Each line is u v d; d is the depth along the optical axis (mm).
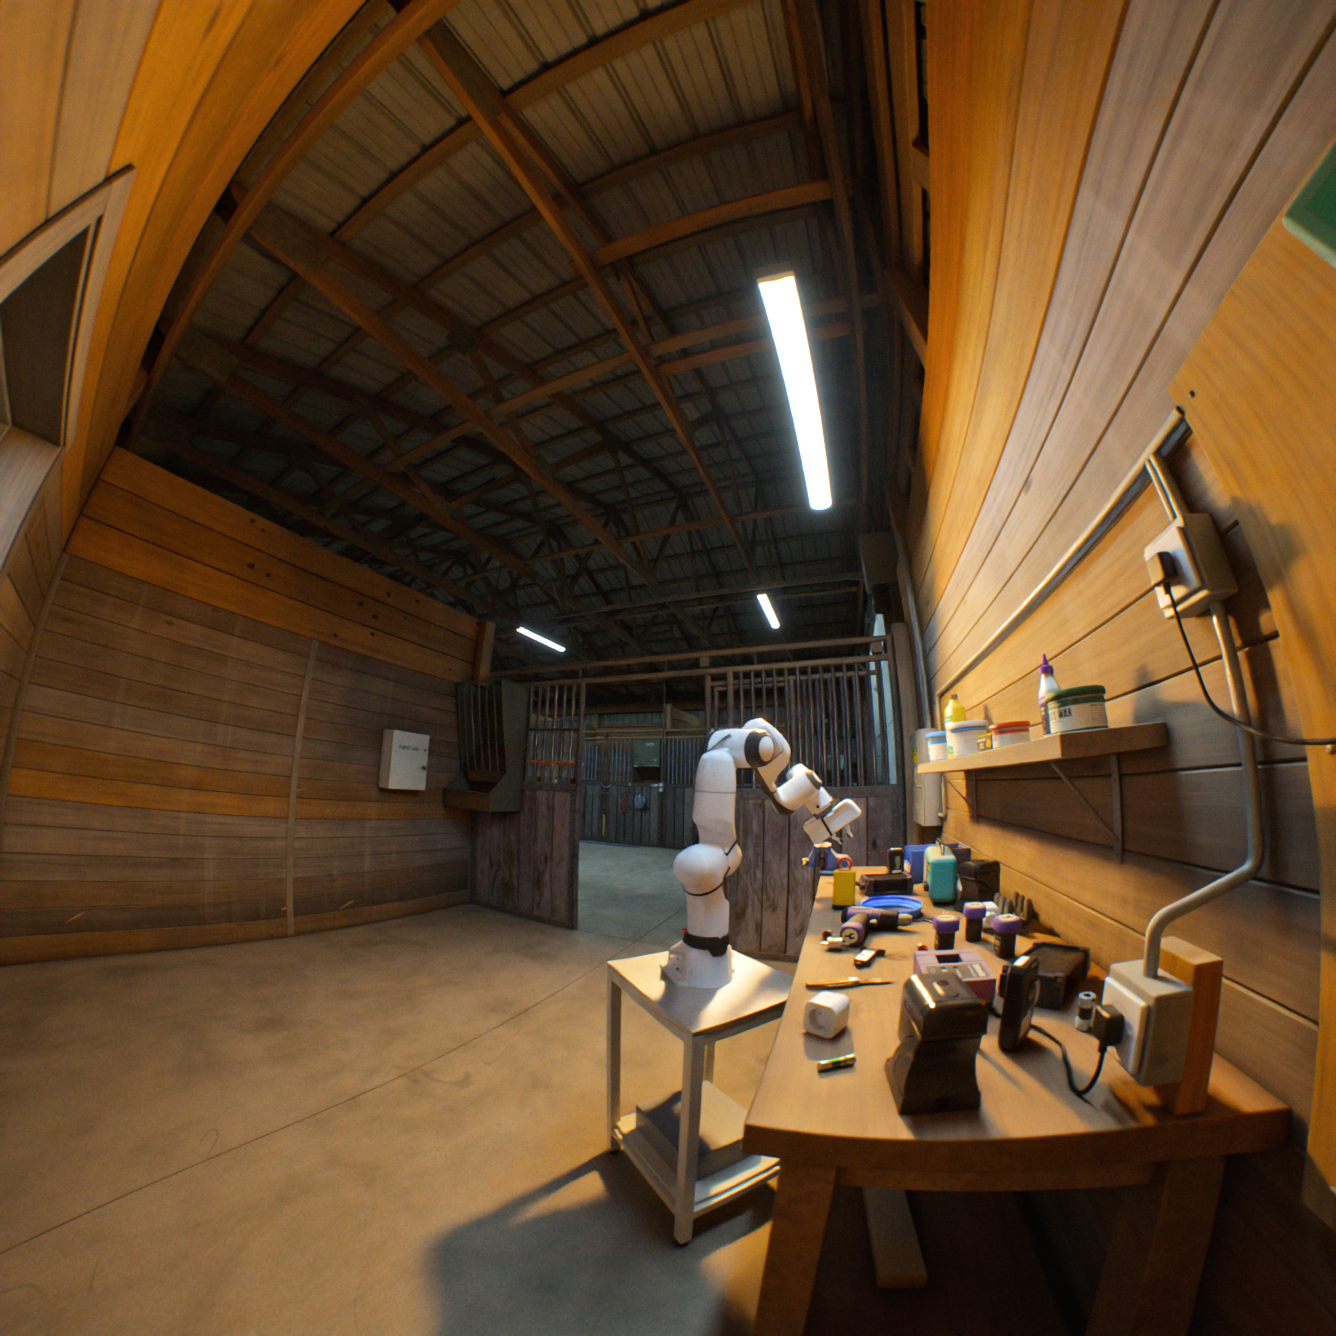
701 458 3155
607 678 3672
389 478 3226
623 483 4731
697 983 968
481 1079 1240
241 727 2087
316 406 2942
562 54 794
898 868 1441
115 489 1323
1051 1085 279
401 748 3105
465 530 4089
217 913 1707
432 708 3609
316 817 2491
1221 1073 176
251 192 754
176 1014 964
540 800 3648
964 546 1381
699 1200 644
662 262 2179
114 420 1027
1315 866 159
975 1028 322
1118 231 262
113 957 1080
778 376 3598
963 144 458
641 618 9909
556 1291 428
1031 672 941
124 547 1414
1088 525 566
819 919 1100
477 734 4024
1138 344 325
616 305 1896
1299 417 145
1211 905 283
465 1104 1073
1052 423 627
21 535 545
